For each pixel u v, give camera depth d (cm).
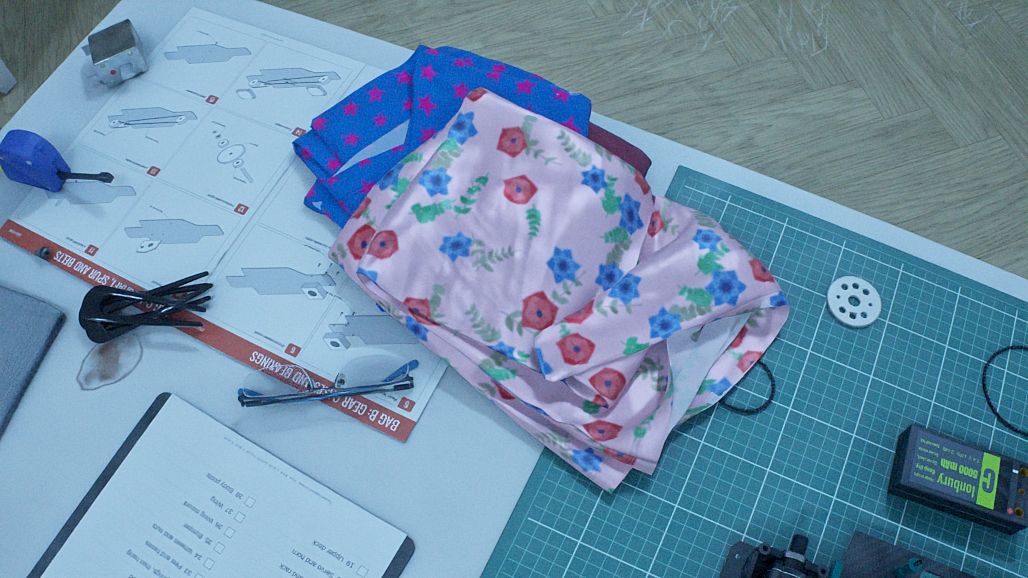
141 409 60.6
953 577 49.6
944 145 162.9
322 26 79.0
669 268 60.7
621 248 63.8
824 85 170.8
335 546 55.2
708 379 59.7
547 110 66.4
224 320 63.8
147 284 65.4
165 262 66.4
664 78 172.3
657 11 182.0
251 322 63.6
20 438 59.6
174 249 66.9
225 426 59.9
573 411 58.7
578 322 58.9
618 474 56.1
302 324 63.4
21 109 75.6
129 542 55.5
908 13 181.3
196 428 59.5
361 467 58.2
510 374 58.8
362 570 54.5
